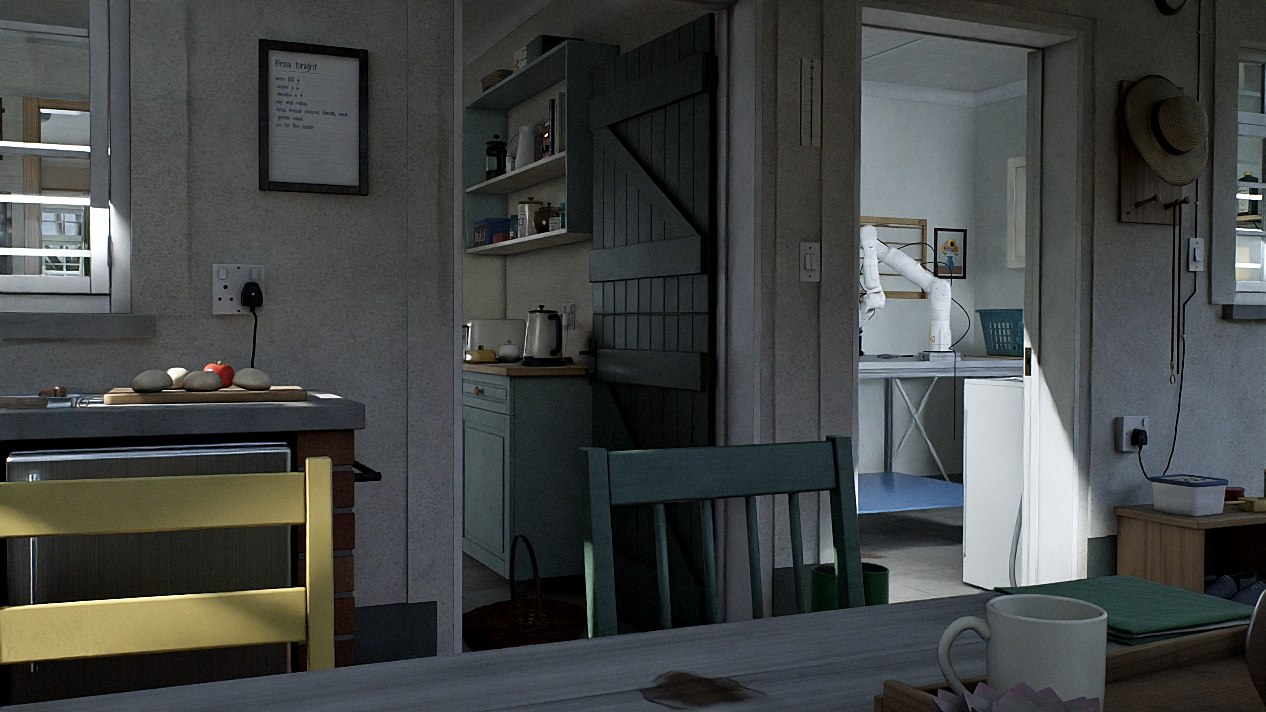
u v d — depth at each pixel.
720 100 3.506
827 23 3.399
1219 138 4.089
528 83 5.120
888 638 1.121
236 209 2.738
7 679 2.225
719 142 3.513
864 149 7.243
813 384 3.421
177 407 2.152
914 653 1.069
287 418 2.213
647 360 3.859
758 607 1.530
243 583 2.155
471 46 6.249
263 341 2.770
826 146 3.407
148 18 2.638
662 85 3.750
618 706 0.916
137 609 1.247
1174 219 3.928
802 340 3.402
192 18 2.688
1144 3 3.941
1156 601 1.217
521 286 5.606
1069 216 3.862
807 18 3.384
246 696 0.937
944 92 7.439
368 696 0.939
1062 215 3.890
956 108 7.535
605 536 1.432
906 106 7.369
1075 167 3.837
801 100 3.371
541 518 4.405
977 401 4.635
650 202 3.836
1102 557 3.907
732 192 3.442
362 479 2.378
